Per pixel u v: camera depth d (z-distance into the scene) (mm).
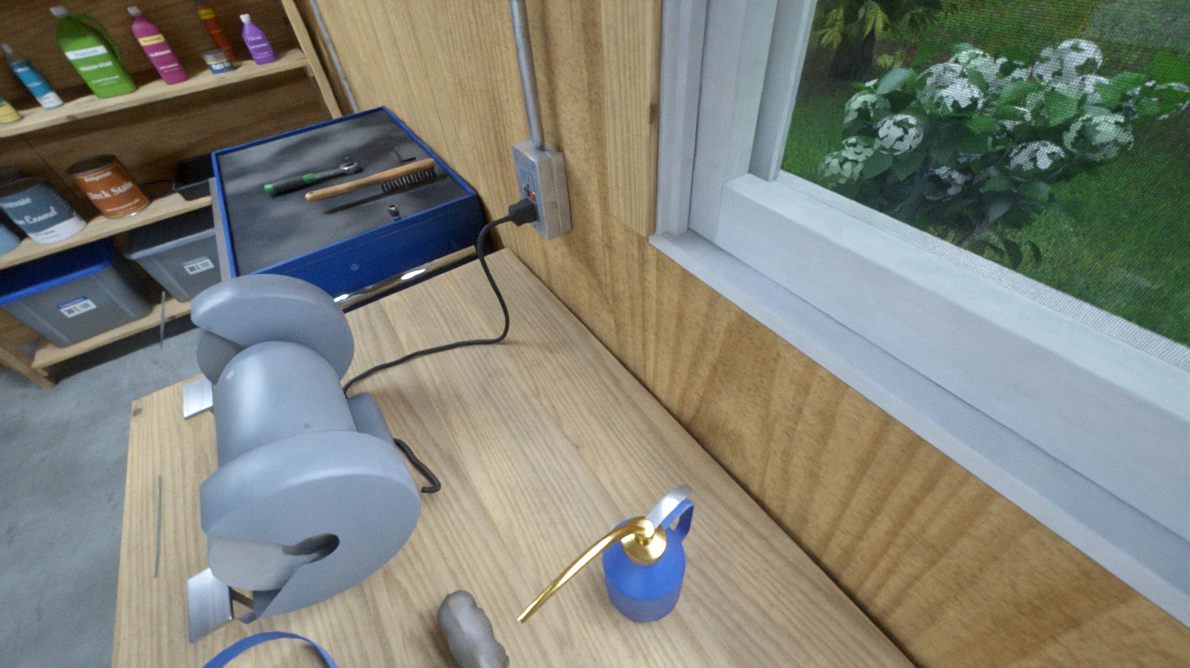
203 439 678
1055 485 283
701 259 463
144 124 2106
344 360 653
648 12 356
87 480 1735
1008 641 343
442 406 683
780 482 505
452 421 663
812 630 456
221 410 480
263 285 559
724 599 481
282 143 1278
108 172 1862
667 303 542
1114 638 278
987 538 321
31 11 1770
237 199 1066
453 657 465
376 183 1004
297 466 378
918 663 441
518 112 659
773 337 416
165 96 1759
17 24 1770
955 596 367
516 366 726
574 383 693
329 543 447
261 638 467
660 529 423
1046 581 299
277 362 510
